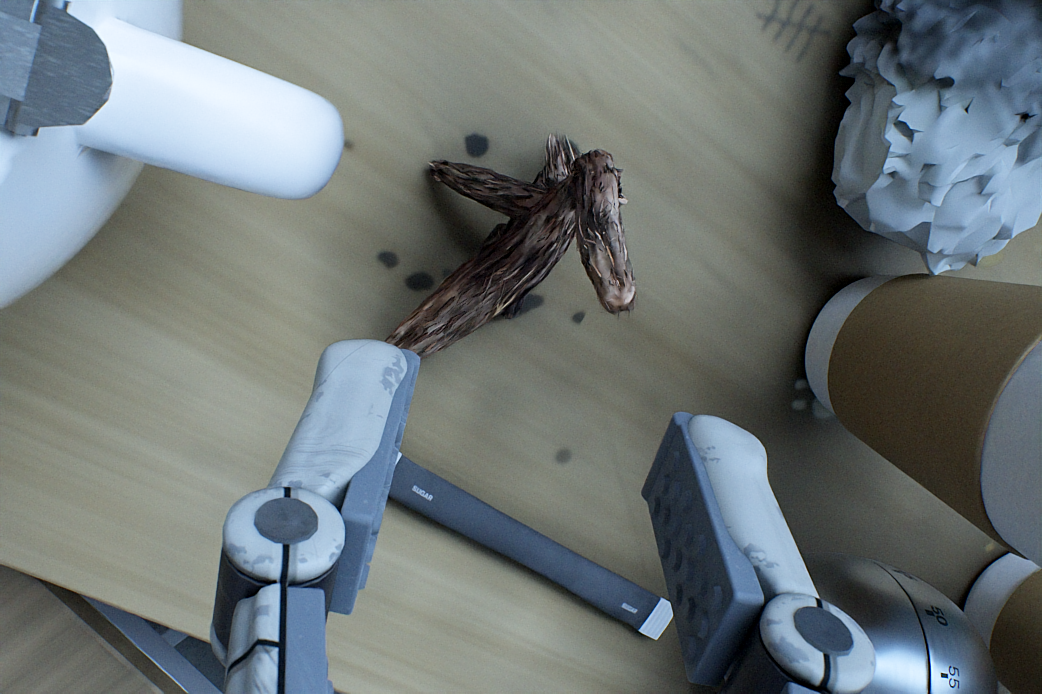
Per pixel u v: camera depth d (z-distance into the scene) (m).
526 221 0.183
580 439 0.239
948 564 0.294
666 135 0.223
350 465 0.095
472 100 0.206
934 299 0.211
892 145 0.207
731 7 0.219
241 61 0.189
